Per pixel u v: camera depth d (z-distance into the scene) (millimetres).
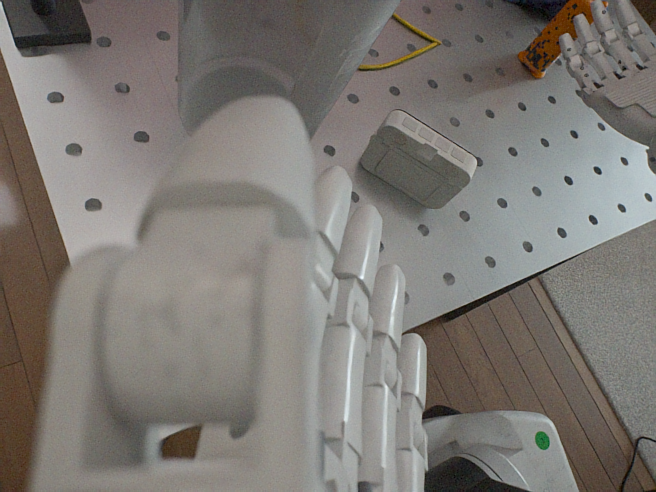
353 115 506
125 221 391
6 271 1040
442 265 468
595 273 1555
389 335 144
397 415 144
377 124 511
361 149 492
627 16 494
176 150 428
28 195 1114
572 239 535
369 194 474
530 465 820
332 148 484
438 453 862
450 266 471
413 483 131
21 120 1176
